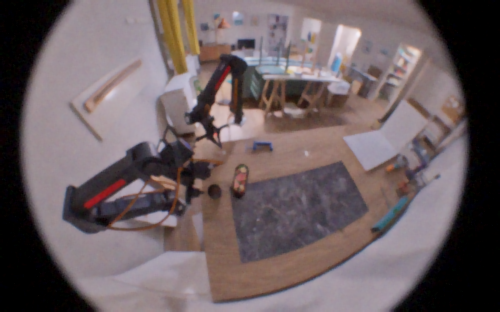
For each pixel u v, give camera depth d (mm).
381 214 392
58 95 218
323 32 3745
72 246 169
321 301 156
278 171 602
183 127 1664
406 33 1076
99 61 439
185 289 329
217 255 362
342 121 2072
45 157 164
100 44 406
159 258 655
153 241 767
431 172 461
